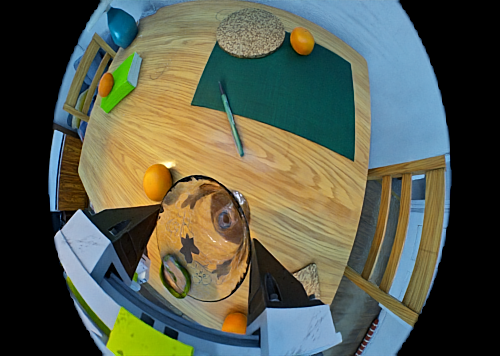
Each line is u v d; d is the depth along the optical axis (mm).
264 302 56
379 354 442
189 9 305
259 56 260
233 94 258
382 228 328
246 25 267
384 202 346
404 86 218
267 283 72
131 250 62
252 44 259
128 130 268
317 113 248
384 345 458
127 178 256
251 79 260
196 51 278
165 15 313
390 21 119
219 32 268
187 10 305
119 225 58
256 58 265
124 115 274
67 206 614
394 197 910
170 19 306
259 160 247
